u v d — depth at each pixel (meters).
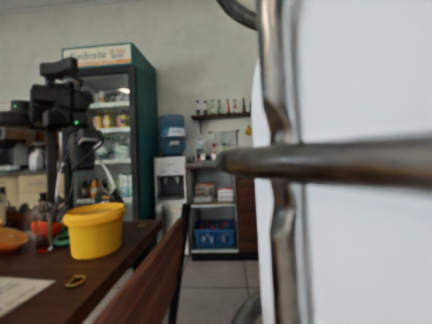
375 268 0.113
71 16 2.607
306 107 0.148
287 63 0.147
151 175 2.150
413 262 0.099
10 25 2.668
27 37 2.644
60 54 2.602
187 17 2.491
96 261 0.444
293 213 0.144
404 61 0.100
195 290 1.536
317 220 0.143
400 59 0.101
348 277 0.125
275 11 0.148
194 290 1.537
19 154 2.400
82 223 0.442
